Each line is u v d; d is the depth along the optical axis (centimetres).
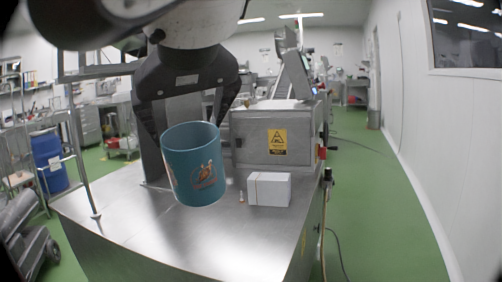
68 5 5.7
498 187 67.1
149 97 25.1
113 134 518.4
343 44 763.2
